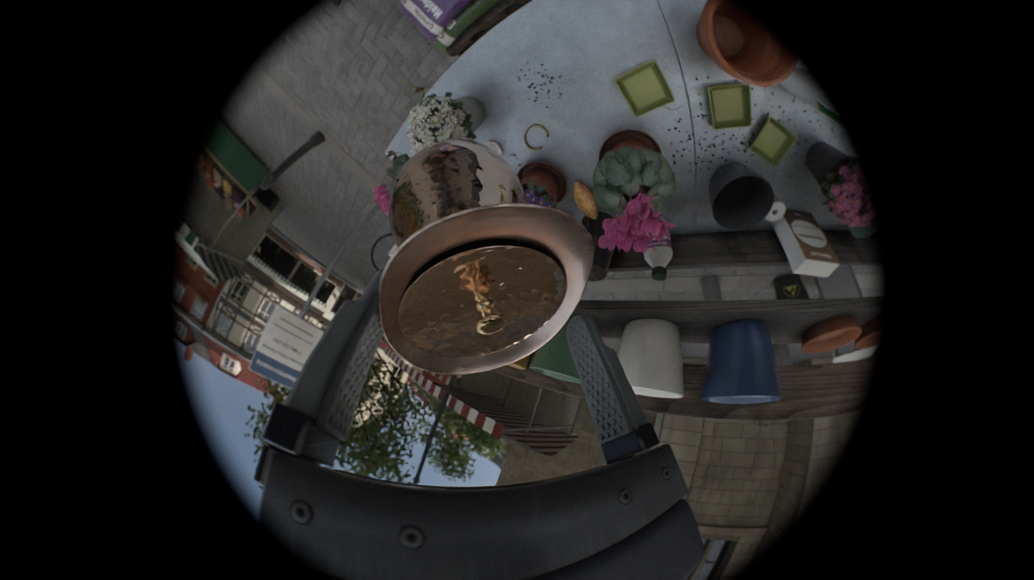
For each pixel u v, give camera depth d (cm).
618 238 27.7
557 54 22.8
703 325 26.5
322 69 60.8
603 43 18.8
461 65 27.1
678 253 46.9
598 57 21.4
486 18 44.0
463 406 278.1
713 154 27.6
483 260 8.0
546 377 49.2
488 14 42.1
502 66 26.8
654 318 29.8
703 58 13.8
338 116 106.7
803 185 18.3
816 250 17.9
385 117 110.7
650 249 44.0
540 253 8.6
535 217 5.7
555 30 18.7
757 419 19.2
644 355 26.8
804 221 21.4
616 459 6.7
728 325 22.6
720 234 41.6
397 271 5.4
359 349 5.2
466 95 33.7
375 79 79.8
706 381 22.8
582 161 42.6
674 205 42.8
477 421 251.2
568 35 19.1
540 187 39.3
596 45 19.5
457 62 26.5
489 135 42.6
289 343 117.8
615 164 27.4
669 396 28.6
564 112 33.4
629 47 18.0
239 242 226.9
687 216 43.6
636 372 25.9
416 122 27.7
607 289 244.4
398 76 80.0
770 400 16.0
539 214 5.5
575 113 32.9
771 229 32.0
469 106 31.4
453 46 57.5
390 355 500.5
